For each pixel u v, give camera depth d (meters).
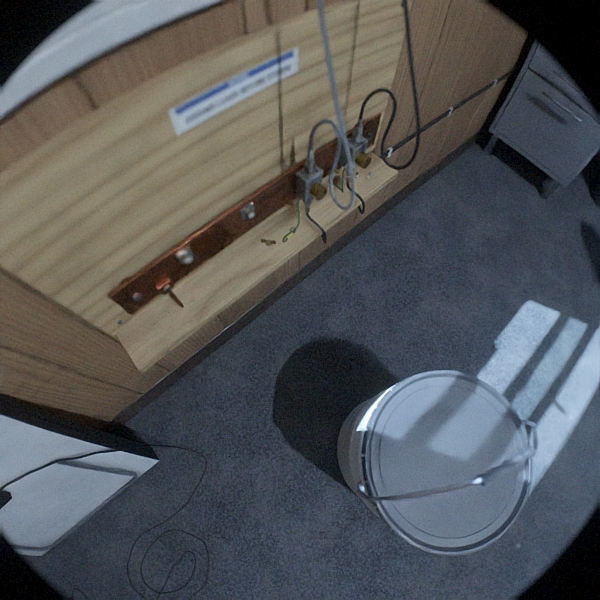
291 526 0.847
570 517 0.816
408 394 0.593
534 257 1.159
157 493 0.879
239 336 1.054
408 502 0.525
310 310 1.086
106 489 0.804
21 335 0.440
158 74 0.320
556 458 0.890
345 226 1.045
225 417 0.960
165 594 0.776
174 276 0.529
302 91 0.458
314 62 0.429
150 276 0.487
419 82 0.691
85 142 0.303
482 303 1.089
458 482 0.534
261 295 0.978
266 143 0.492
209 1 0.277
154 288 0.515
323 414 0.960
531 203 1.258
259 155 0.502
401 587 0.779
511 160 1.352
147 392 0.900
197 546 0.827
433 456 0.552
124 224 0.417
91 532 0.833
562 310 1.075
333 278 1.131
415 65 0.628
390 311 1.082
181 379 1.003
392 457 0.553
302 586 0.788
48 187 0.308
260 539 0.835
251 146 0.475
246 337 1.053
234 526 0.848
